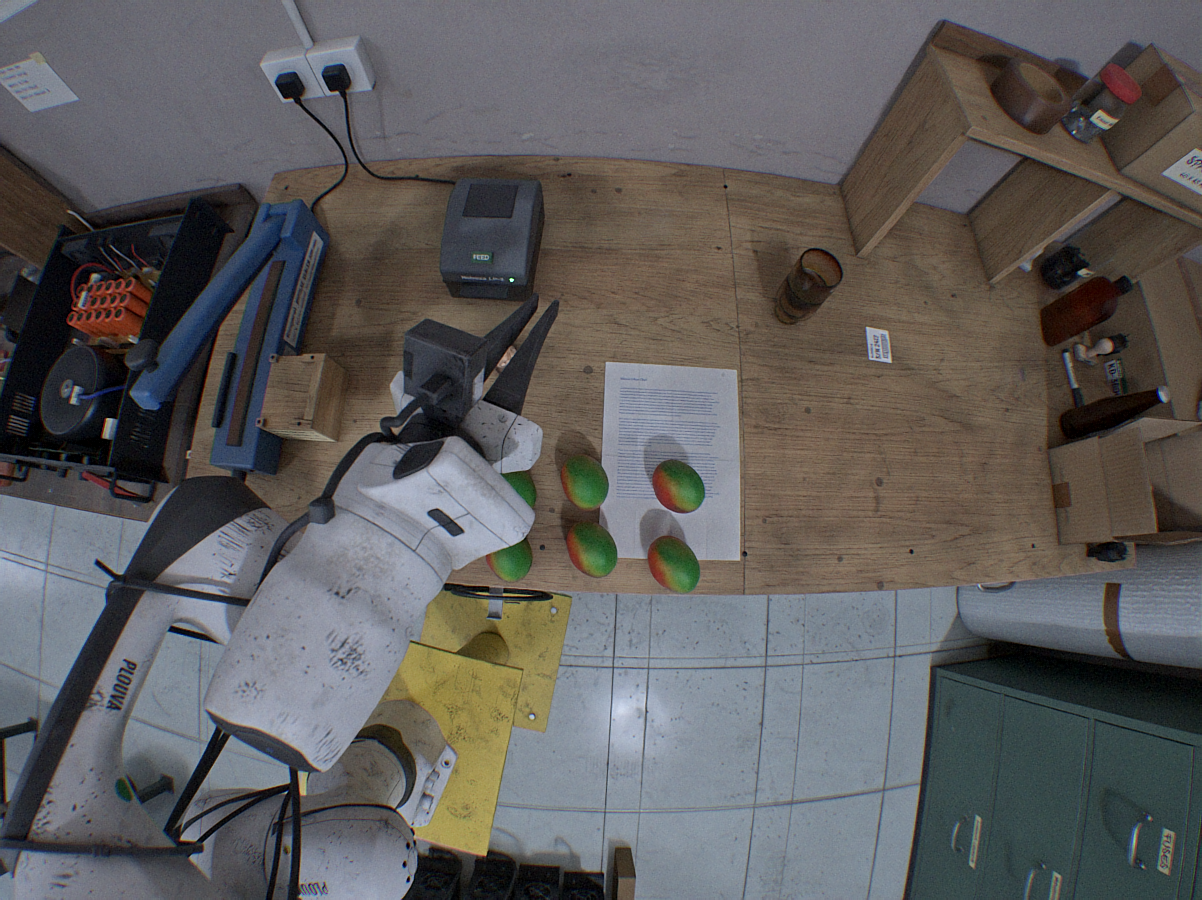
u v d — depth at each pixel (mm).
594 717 1409
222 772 1315
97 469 644
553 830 1315
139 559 214
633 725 1403
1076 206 572
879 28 525
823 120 719
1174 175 428
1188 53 371
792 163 835
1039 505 710
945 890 1034
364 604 219
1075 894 637
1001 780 978
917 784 1328
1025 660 1289
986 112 478
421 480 227
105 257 844
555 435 734
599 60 655
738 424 739
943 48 509
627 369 758
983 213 807
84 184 796
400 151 853
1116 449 573
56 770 130
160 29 502
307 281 753
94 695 161
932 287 809
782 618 1482
